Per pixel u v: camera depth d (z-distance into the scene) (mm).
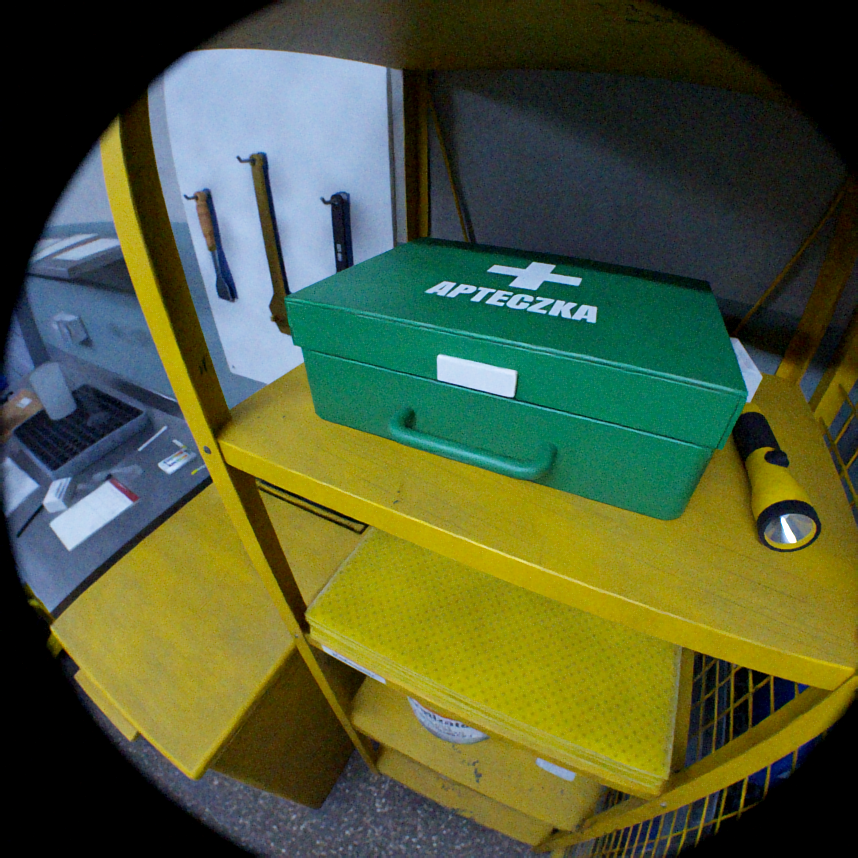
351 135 557
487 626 550
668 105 405
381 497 314
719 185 429
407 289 338
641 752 426
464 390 303
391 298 320
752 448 334
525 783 781
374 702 904
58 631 655
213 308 898
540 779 788
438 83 485
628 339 275
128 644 668
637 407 259
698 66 291
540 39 286
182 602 750
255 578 807
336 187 613
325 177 611
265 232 694
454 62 413
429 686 506
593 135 454
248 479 430
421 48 341
